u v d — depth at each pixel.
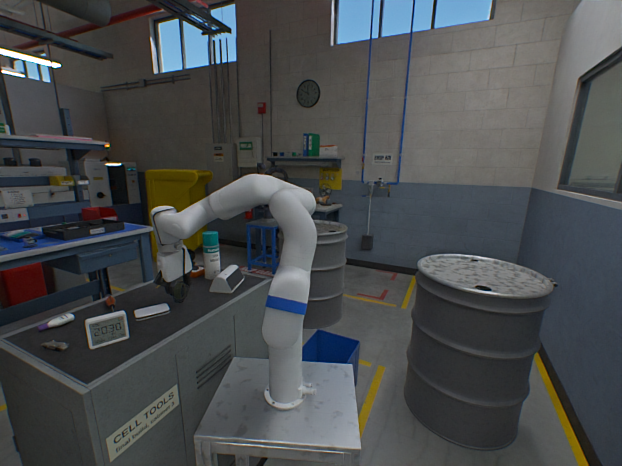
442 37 3.250
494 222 3.413
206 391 0.983
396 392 1.889
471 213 3.495
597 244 1.653
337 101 3.886
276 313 0.690
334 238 2.469
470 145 3.353
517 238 3.350
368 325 2.680
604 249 1.574
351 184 4.044
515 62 3.030
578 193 2.042
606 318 1.470
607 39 1.870
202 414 0.979
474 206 3.466
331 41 3.777
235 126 4.648
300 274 0.703
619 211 1.483
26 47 5.684
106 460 0.694
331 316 2.648
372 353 2.279
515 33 2.982
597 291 1.587
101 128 5.848
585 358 1.617
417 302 1.669
